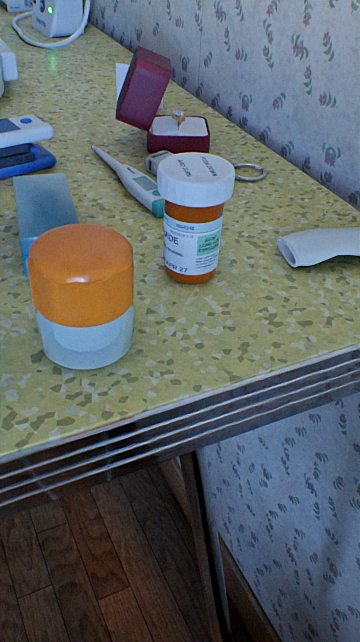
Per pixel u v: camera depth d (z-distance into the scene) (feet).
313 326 1.093
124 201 1.448
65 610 3.079
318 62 1.591
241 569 3.005
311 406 1.099
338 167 1.618
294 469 2.250
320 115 1.635
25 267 1.169
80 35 2.690
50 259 0.885
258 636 2.909
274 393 1.023
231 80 2.004
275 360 1.015
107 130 1.805
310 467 2.137
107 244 0.925
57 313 0.900
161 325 1.077
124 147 1.708
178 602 3.137
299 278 1.215
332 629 2.277
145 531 3.455
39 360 0.991
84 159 1.631
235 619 3.079
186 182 1.034
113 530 3.451
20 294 1.133
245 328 1.080
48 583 3.188
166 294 1.152
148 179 1.468
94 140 1.739
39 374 0.965
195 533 1.929
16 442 0.854
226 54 1.994
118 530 3.452
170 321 1.087
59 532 3.427
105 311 0.907
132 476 3.753
